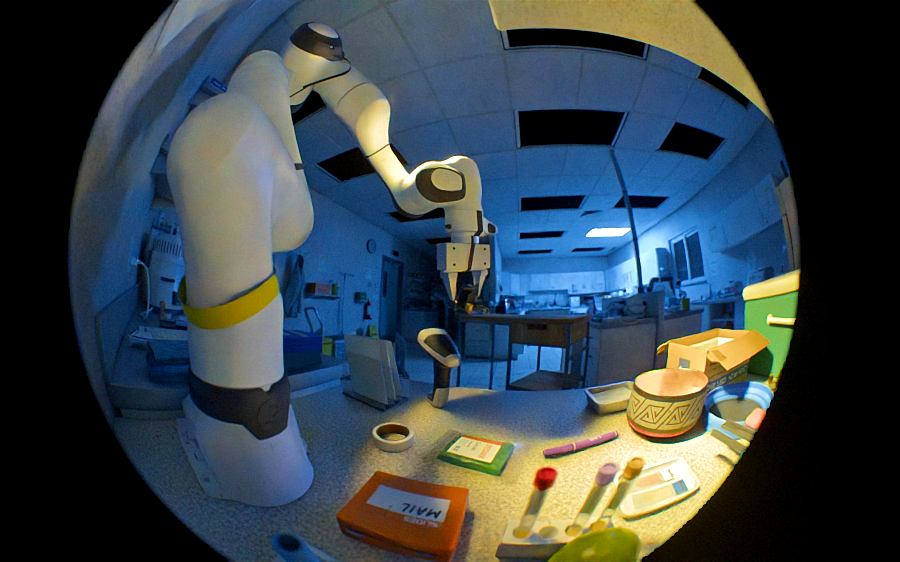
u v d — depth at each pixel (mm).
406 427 289
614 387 334
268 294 158
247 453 95
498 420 337
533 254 7069
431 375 2983
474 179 471
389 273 5482
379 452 233
